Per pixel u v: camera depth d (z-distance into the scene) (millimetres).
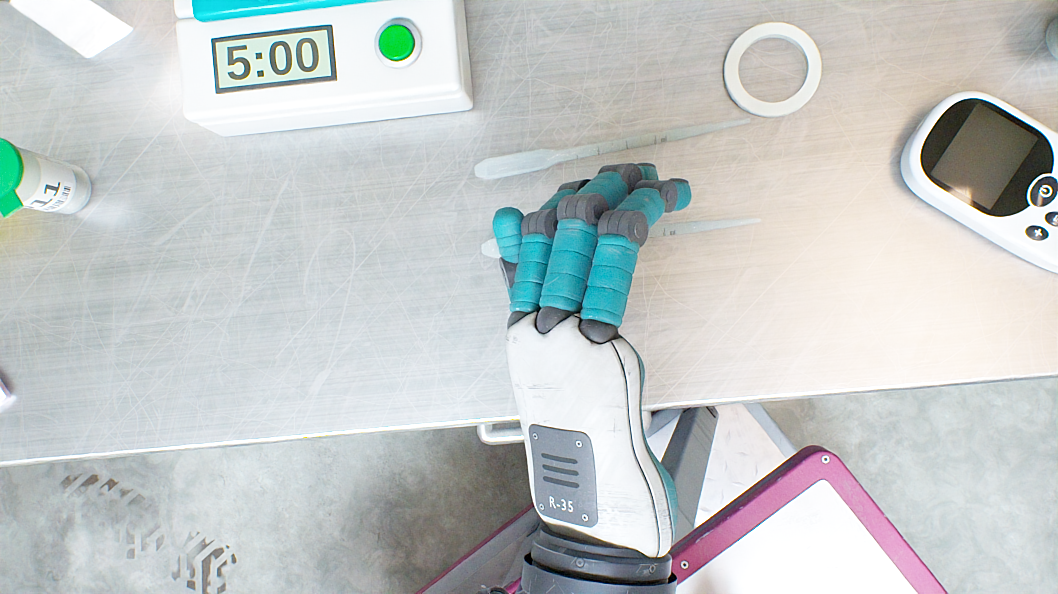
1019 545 1359
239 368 551
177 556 1480
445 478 1443
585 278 391
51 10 518
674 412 1263
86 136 565
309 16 503
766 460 1248
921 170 496
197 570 1476
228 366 552
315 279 549
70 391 560
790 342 521
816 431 1392
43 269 565
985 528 1364
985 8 517
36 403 562
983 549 1363
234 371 551
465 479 1440
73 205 555
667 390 526
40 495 1505
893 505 1377
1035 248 489
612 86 536
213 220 556
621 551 383
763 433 1250
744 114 528
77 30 541
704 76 531
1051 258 488
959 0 519
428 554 1441
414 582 1442
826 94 524
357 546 1452
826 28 525
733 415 1255
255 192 554
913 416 1379
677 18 534
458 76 496
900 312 516
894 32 522
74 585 1494
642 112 533
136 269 559
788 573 552
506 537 1279
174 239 558
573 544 386
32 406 562
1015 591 1357
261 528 1468
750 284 524
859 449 1385
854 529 549
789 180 524
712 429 1142
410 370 541
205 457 1481
